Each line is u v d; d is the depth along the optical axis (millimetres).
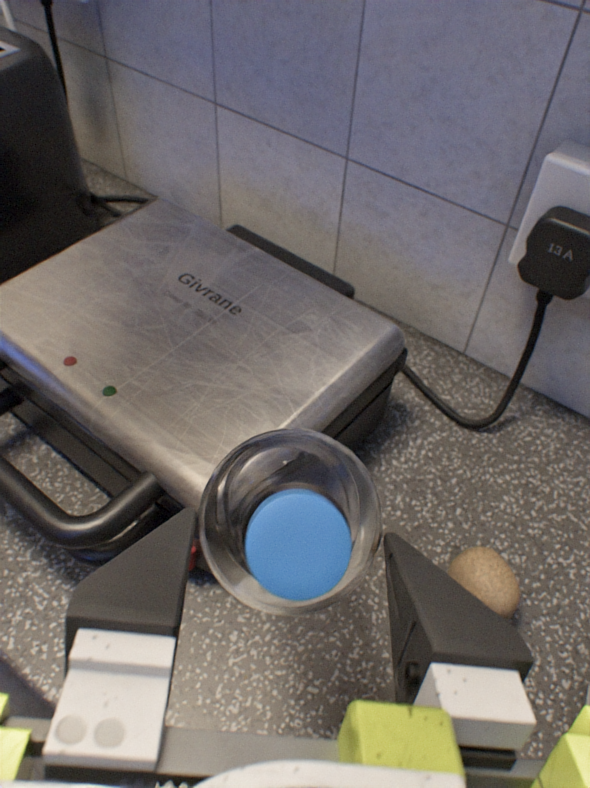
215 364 438
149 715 140
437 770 131
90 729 136
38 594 437
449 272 560
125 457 404
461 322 585
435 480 511
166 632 153
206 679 406
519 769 160
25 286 482
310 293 491
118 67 664
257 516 158
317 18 495
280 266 511
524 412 562
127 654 148
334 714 396
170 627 152
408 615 182
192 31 577
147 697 144
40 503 379
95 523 371
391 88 492
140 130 702
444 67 457
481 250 527
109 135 741
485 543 477
